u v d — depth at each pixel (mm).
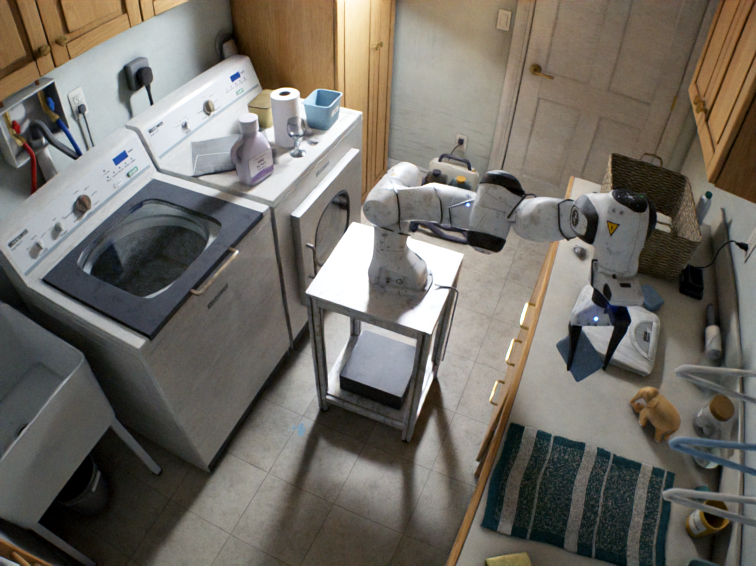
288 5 2127
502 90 2766
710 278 1597
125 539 1779
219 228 1691
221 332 1718
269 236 1820
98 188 1663
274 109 1871
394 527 1892
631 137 2603
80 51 1264
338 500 1963
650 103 2420
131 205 1725
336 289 1676
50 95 1514
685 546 981
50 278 1472
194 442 1764
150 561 1730
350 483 2015
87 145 1787
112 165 1703
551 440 1182
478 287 2779
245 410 2140
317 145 2014
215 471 2019
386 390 2037
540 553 998
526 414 1239
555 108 2703
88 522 1806
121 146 1727
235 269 1674
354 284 1693
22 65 1108
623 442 1181
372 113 2860
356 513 1928
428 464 2081
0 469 1116
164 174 1868
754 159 989
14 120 1359
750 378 1149
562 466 1138
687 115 2351
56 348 1467
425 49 2786
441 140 3177
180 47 2056
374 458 2094
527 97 2729
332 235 2491
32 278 1467
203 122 2062
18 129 1381
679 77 2238
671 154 2546
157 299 1429
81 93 1656
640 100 2439
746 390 1150
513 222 1238
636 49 2258
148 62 1918
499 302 2709
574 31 2349
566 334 1416
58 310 1450
